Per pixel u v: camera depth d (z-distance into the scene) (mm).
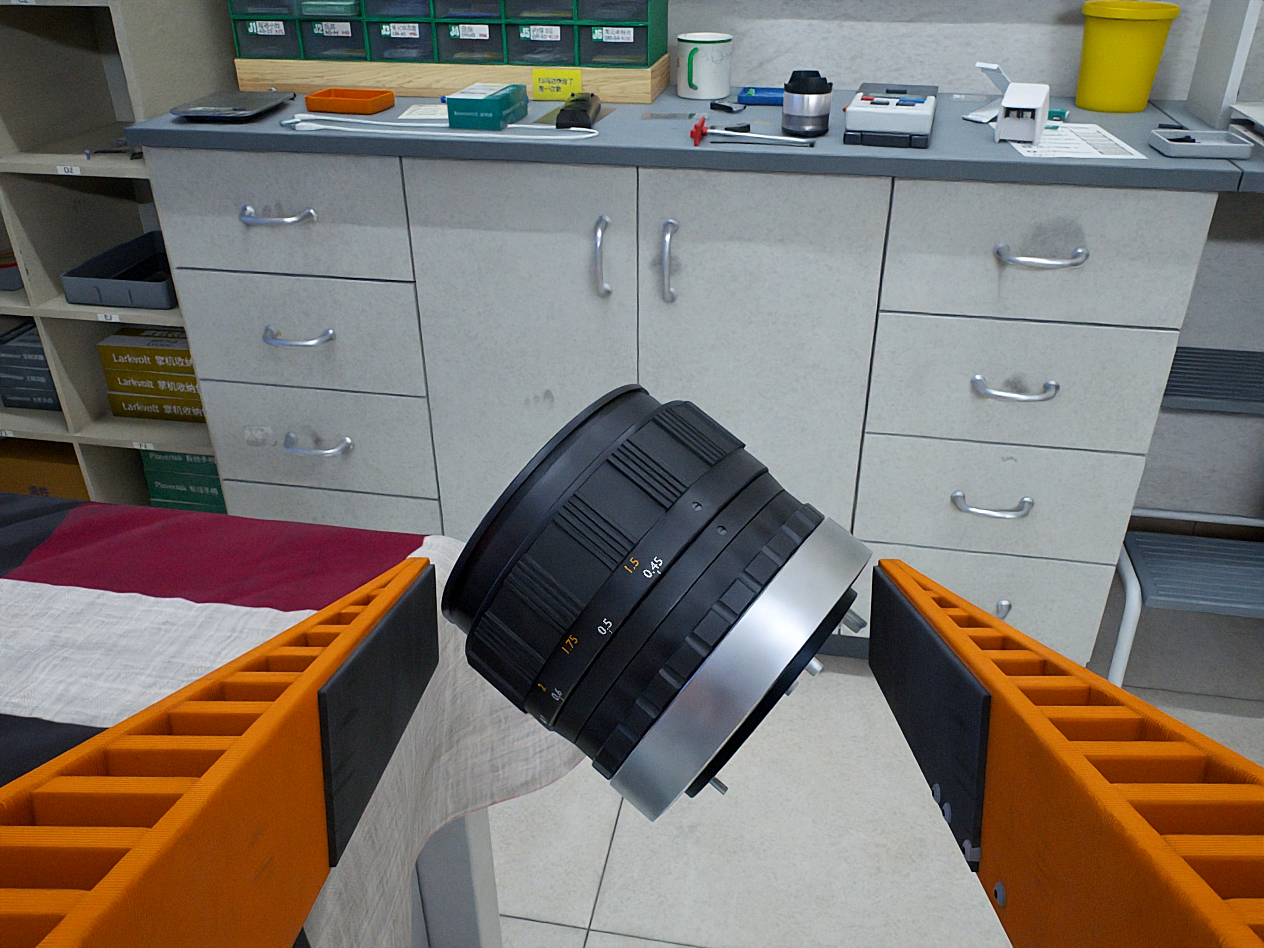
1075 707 116
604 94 1574
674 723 161
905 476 1499
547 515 166
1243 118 1397
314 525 398
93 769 103
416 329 1526
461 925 470
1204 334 1774
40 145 1751
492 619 170
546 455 171
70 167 1628
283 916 112
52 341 1820
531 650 169
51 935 73
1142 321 1329
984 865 124
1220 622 1833
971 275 1340
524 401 1553
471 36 1575
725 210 1356
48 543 390
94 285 1759
